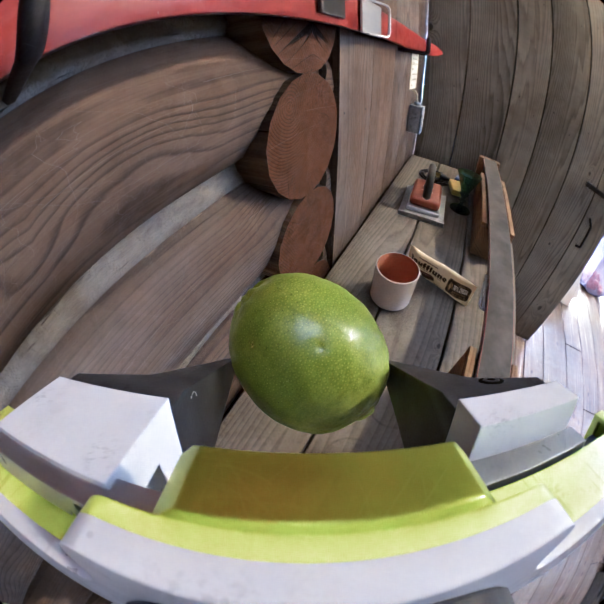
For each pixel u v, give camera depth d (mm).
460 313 501
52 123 93
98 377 63
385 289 470
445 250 622
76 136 109
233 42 185
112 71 114
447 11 494
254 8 116
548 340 1326
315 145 342
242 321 95
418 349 457
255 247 333
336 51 282
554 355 1253
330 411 87
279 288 95
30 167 90
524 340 1348
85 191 129
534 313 1199
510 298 389
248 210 316
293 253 415
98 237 160
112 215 161
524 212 922
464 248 632
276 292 94
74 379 60
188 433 64
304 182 358
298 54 222
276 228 360
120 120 129
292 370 84
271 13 131
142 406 51
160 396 59
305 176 354
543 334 1361
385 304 494
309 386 84
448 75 717
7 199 83
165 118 157
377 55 382
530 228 948
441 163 1015
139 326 224
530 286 1124
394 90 546
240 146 250
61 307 167
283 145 282
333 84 325
